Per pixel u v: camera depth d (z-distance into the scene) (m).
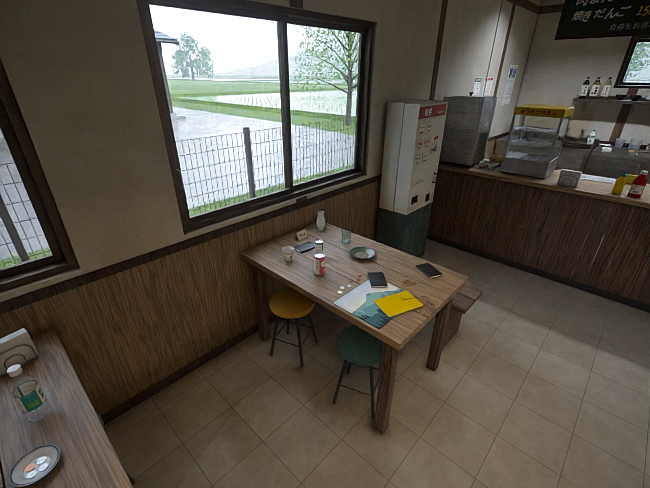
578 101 4.604
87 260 1.560
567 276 3.084
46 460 1.001
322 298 1.738
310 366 2.256
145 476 1.638
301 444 1.782
